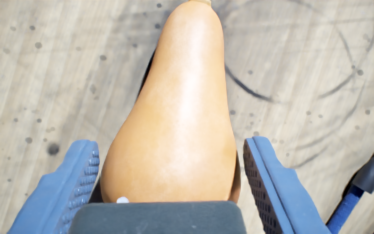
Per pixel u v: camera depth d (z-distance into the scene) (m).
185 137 0.179
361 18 0.242
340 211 0.251
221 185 0.180
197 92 0.190
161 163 0.173
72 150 0.178
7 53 0.219
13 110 0.223
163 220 0.073
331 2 0.238
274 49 0.238
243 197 0.248
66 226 0.137
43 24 0.219
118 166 0.179
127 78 0.229
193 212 0.075
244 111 0.241
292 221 0.127
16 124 0.225
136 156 0.176
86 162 0.170
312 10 0.238
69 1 0.220
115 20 0.224
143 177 0.172
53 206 0.136
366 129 0.252
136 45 0.227
